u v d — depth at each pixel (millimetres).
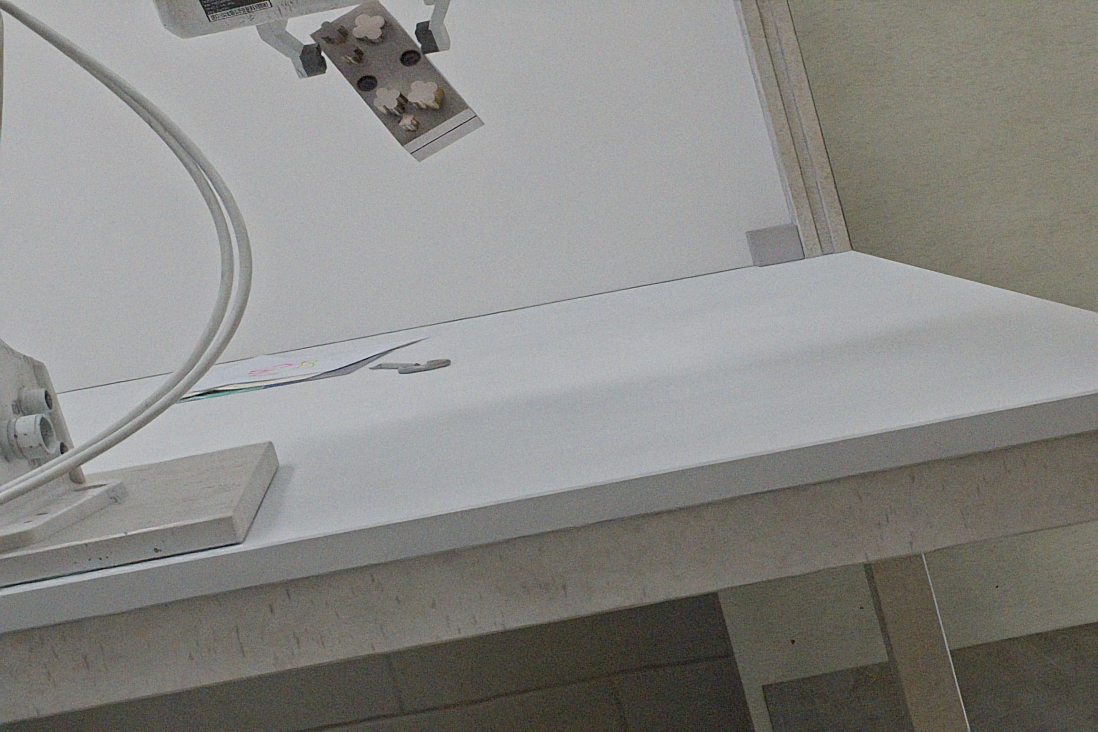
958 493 1275
